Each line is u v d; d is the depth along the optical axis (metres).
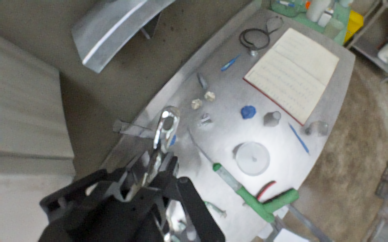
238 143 0.412
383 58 0.792
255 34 0.526
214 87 0.491
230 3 0.425
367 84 1.010
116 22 0.087
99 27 0.096
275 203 0.305
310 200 0.906
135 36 0.268
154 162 0.125
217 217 0.353
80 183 0.072
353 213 0.707
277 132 0.391
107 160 0.423
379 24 0.713
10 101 0.057
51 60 0.153
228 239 0.321
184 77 0.506
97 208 0.053
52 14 0.114
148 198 0.064
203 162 0.419
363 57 1.102
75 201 0.063
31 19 0.092
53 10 0.112
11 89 0.062
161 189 0.078
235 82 0.477
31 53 0.118
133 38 0.268
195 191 0.077
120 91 0.333
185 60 0.468
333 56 0.394
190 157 0.434
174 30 0.342
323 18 0.496
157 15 0.171
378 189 0.656
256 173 0.313
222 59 0.522
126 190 0.095
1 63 0.058
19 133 0.054
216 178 0.394
